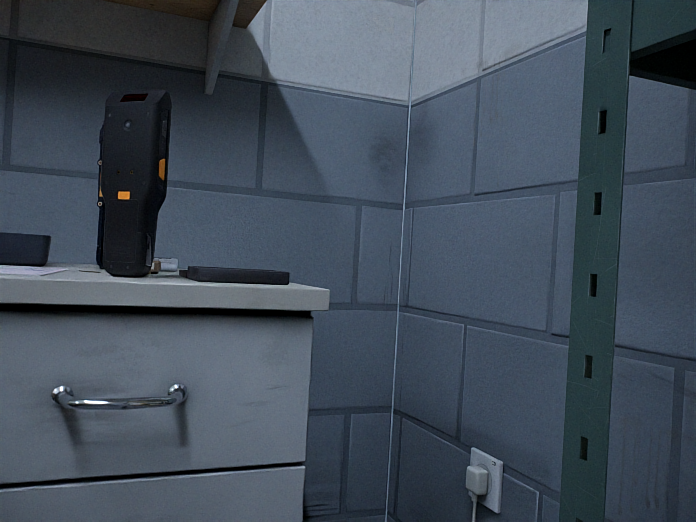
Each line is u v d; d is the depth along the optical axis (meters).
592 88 0.397
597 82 0.393
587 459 0.384
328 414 1.345
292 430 0.712
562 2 0.963
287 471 0.711
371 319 1.378
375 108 1.373
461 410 1.156
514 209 1.044
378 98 1.376
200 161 1.231
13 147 1.106
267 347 0.699
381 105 1.379
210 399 0.676
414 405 1.311
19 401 0.606
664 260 0.769
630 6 0.372
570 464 0.396
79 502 0.628
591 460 0.381
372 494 1.387
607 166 0.382
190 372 0.667
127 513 0.645
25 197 1.113
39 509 0.614
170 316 0.658
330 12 1.327
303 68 1.307
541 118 0.993
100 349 0.633
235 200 1.258
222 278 0.724
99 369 0.633
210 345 0.675
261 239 1.280
